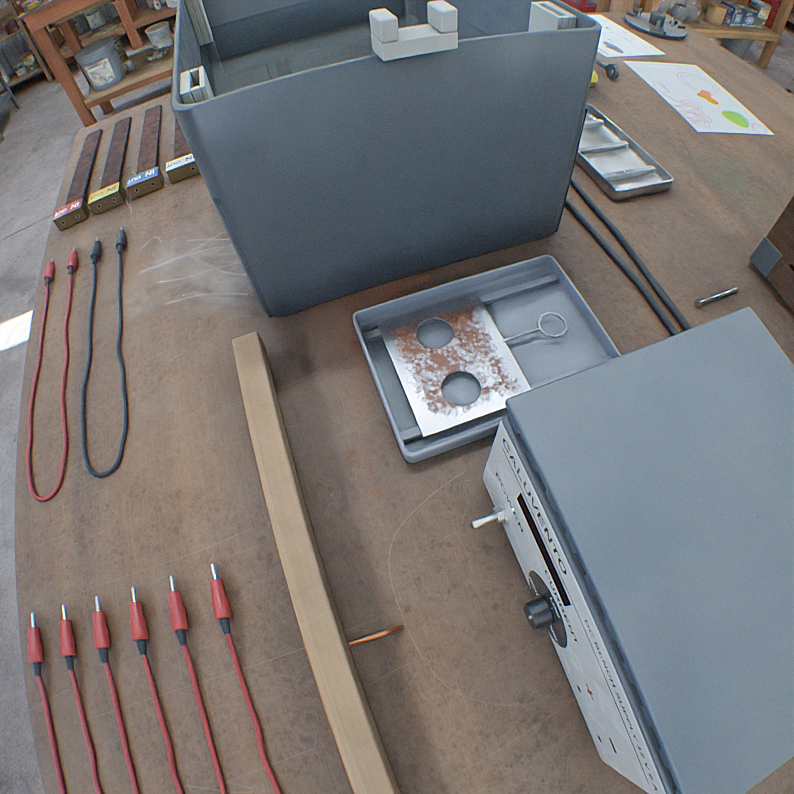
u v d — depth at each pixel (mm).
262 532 353
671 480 211
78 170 632
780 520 194
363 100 288
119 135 676
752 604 177
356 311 450
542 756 261
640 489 211
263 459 349
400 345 413
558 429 229
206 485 375
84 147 676
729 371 237
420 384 393
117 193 564
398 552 340
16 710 958
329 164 324
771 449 212
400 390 402
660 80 668
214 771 266
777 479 204
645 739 173
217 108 257
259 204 332
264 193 326
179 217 548
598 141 567
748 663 164
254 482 374
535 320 427
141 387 427
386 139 321
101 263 522
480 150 355
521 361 407
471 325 418
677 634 176
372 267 434
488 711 280
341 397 406
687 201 507
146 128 672
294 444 388
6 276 1837
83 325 474
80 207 556
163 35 2236
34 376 441
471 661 298
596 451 222
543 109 335
